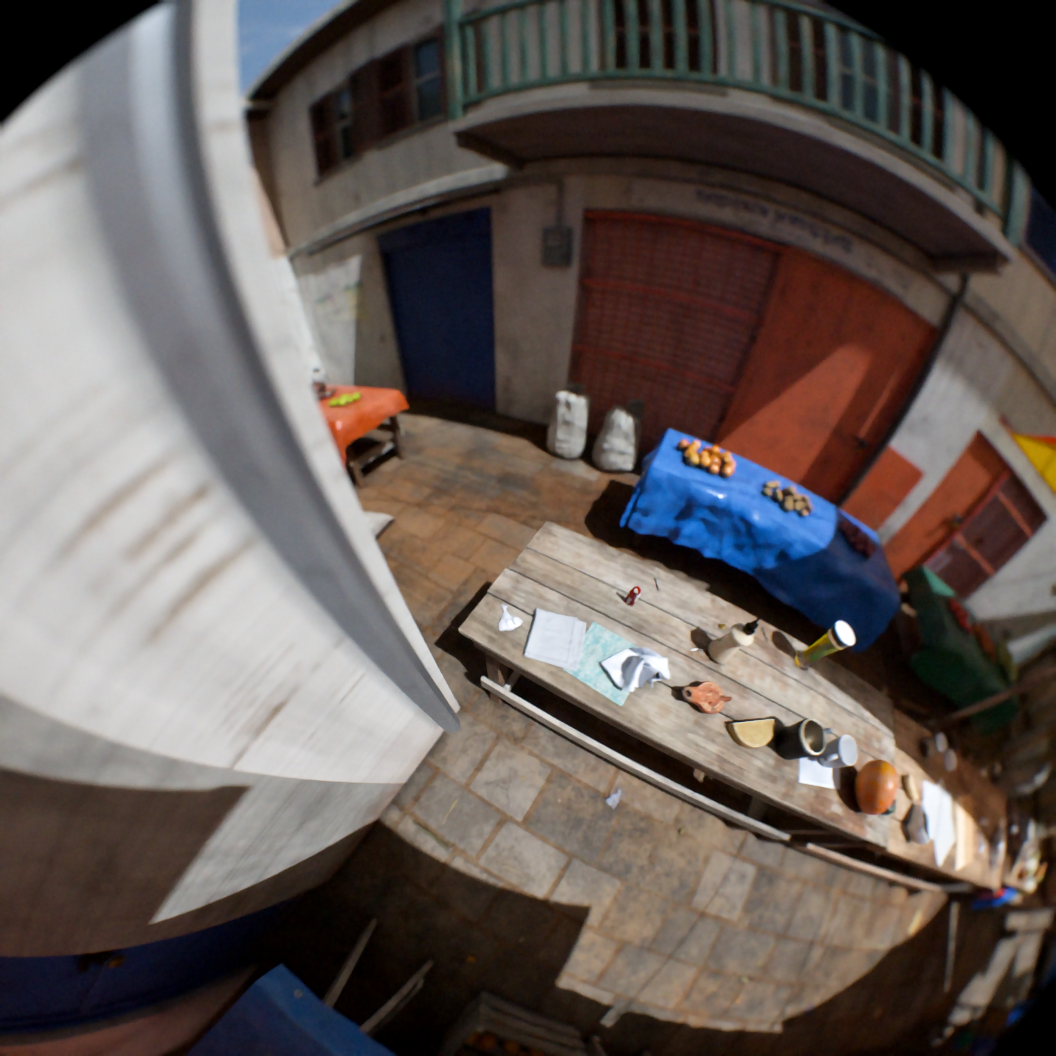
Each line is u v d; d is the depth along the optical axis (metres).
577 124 0.550
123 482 0.144
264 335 0.187
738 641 0.613
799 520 1.257
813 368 1.331
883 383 0.976
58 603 0.115
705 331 1.741
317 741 0.539
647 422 2.668
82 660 0.143
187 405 0.134
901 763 0.437
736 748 0.572
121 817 0.181
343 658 0.516
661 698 0.665
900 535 1.488
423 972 0.645
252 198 0.089
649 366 2.251
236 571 0.280
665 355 2.090
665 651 0.738
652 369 2.252
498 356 2.846
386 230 2.034
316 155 1.210
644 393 2.474
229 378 0.137
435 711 0.859
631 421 2.153
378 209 1.783
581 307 2.125
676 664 0.714
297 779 0.521
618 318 2.064
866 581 1.024
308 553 0.277
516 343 2.631
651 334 1.940
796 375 1.463
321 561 0.291
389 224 1.962
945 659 0.792
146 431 0.145
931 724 0.692
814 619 1.366
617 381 2.530
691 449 1.535
